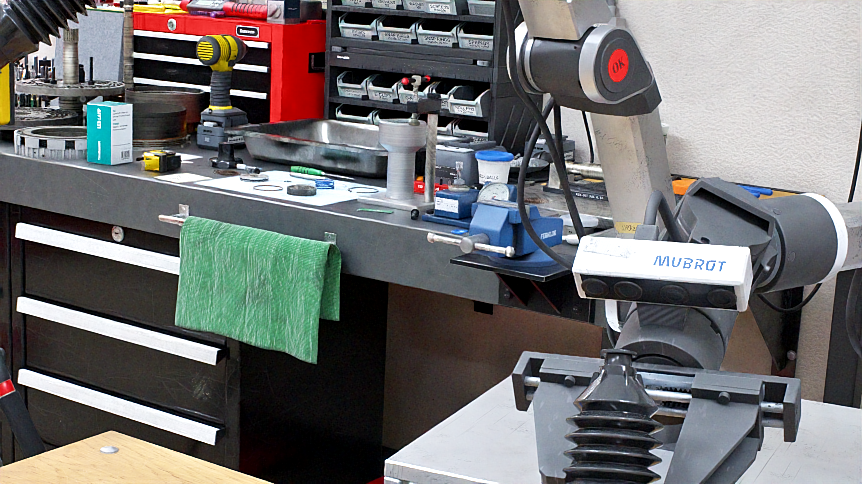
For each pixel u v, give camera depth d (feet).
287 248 7.698
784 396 2.319
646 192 4.000
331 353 9.233
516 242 6.584
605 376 2.214
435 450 4.164
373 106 10.210
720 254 2.378
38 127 9.595
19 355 9.680
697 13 9.383
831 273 2.889
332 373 9.276
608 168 4.047
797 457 4.243
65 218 9.205
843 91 8.898
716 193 2.691
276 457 8.921
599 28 3.650
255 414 8.682
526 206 6.503
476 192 7.613
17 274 9.565
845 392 7.392
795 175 9.159
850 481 4.063
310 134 10.062
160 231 8.524
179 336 8.764
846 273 7.296
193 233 8.065
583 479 2.171
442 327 10.962
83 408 9.404
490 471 4.016
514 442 4.263
